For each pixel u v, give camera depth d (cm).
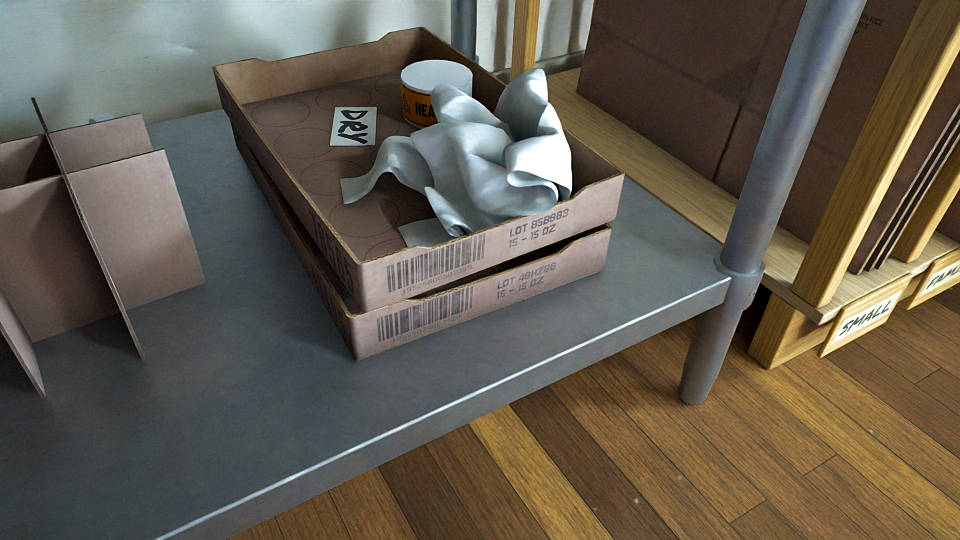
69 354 59.9
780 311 85.0
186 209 76.5
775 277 84.5
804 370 90.4
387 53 89.9
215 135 89.0
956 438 83.0
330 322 63.7
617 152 106.4
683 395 84.6
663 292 68.3
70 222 56.7
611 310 66.1
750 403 85.9
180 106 99.8
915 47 62.1
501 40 122.6
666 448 80.4
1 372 58.2
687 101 101.1
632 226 76.6
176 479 50.9
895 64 64.0
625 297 67.6
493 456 78.8
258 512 51.5
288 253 71.2
